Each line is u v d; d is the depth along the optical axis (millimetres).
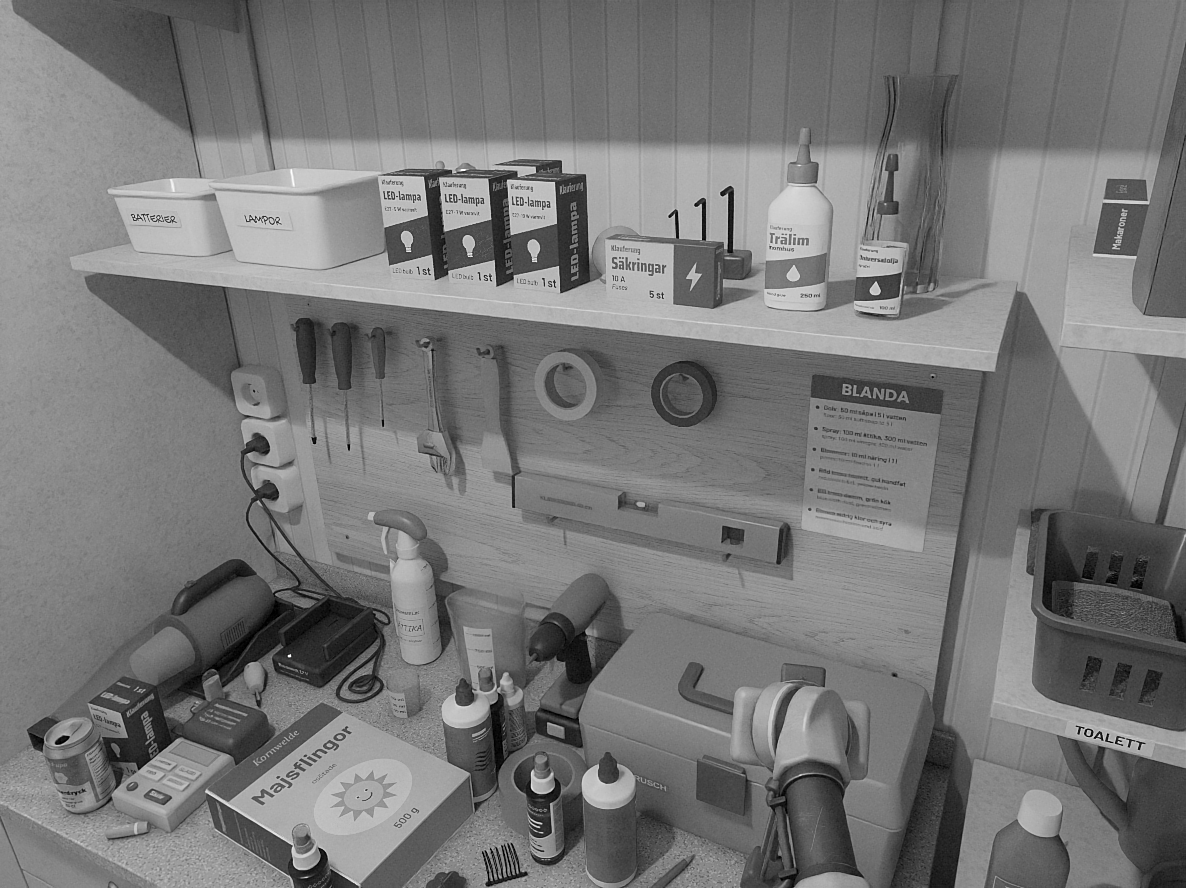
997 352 741
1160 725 702
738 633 1263
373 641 1507
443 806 1105
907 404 1032
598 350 1190
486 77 1145
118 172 1301
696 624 1238
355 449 1467
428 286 1009
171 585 1499
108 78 1265
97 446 1338
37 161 1196
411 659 1446
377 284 1025
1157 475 959
